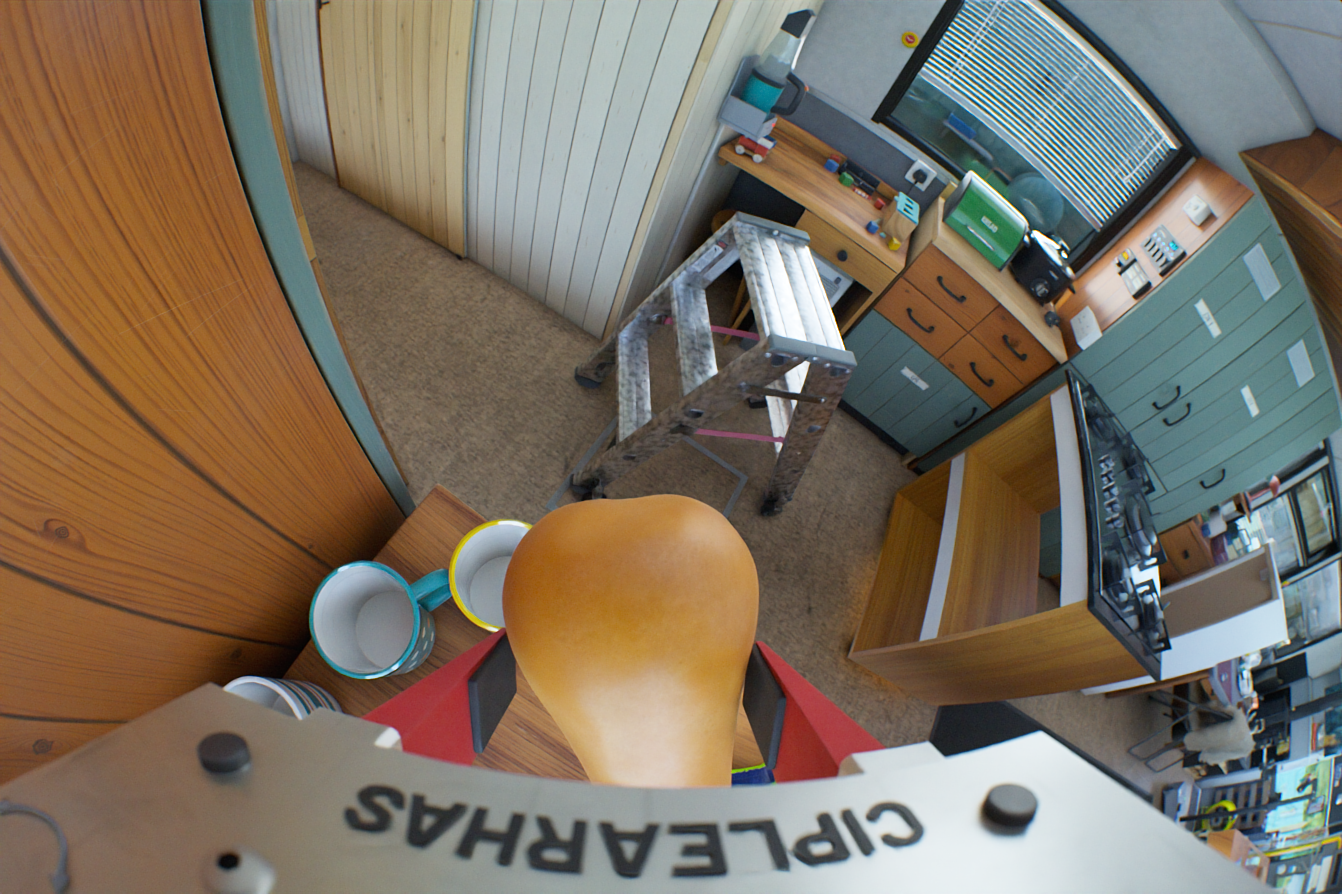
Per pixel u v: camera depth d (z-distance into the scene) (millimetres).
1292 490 838
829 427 1831
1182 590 1150
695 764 93
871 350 1547
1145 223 873
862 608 1496
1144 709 1714
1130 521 765
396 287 1554
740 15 718
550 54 923
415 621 273
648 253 1370
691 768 92
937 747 1308
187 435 144
